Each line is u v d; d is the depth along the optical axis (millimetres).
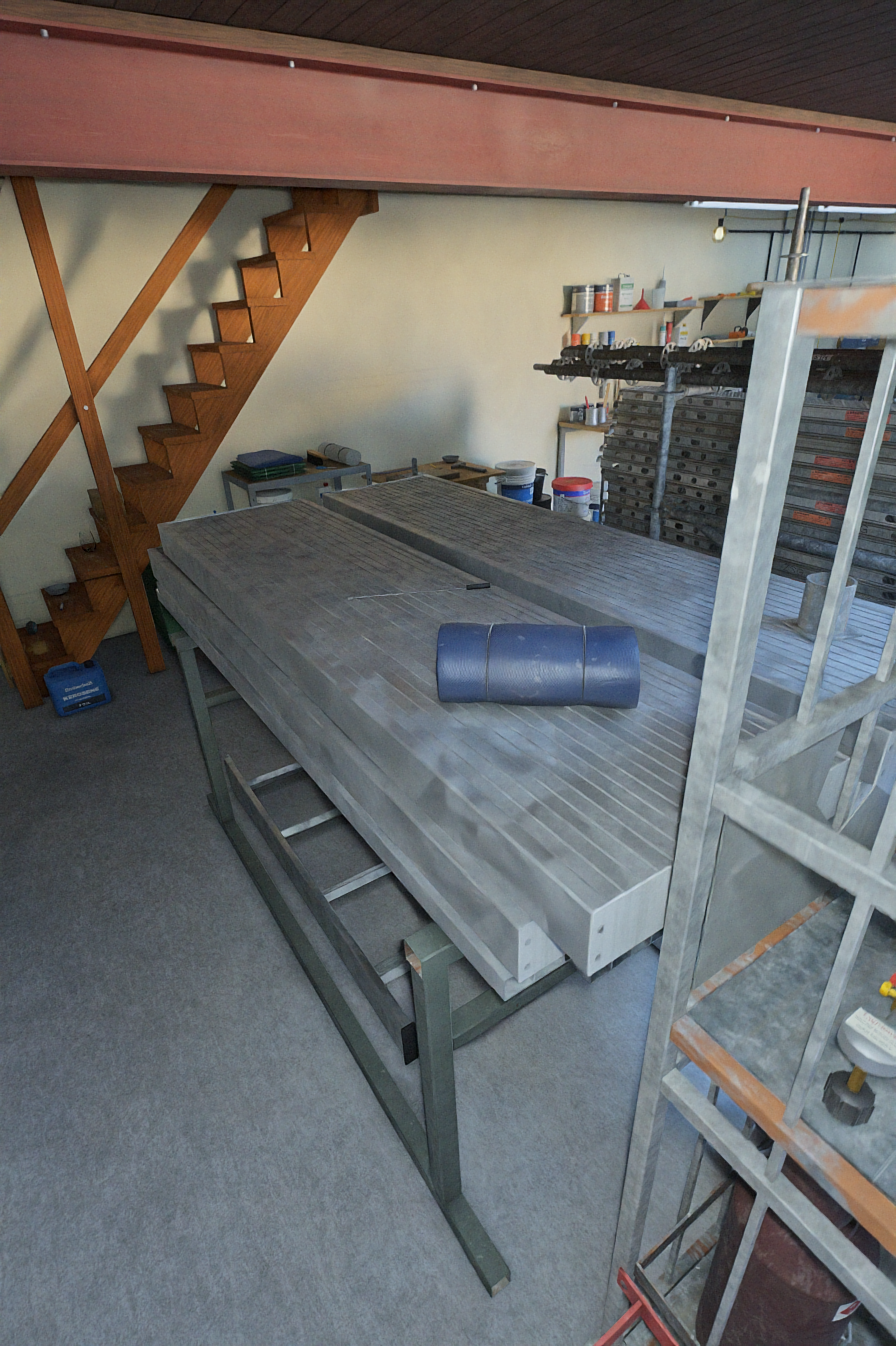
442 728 1189
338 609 1687
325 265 3766
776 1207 765
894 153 3376
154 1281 1476
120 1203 1609
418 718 1221
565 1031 1936
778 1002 848
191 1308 1432
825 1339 1029
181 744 3339
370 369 4779
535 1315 1397
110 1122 1774
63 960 2234
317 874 2523
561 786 1031
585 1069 1838
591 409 5551
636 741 1127
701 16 1856
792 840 600
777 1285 999
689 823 698
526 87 2214
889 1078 761
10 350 3672
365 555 2041
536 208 4992
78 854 2679
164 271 3344
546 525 2235
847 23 1960
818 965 892
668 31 1950
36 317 3679
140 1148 1715
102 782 3093
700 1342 1263
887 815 527
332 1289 1449
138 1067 1901
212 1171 1661
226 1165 1671
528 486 5248
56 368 3811
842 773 1055
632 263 5631
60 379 3840
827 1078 740
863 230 7019
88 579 3746
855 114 3010
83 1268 1502
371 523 2456
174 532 2347
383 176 2149
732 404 3628
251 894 2451
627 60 2168
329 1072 1863
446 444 5332
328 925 2194
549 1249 1493
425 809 1144
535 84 2231
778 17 1889
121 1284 1474
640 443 4206
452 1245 1507
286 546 2159
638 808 979
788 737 717
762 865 803
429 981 1179
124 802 2956
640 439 4195
